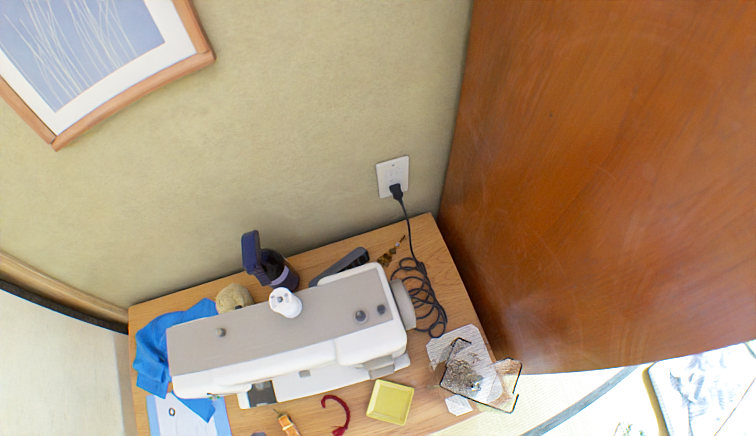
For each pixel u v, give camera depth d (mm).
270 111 398
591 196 256
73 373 447
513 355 556
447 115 525
